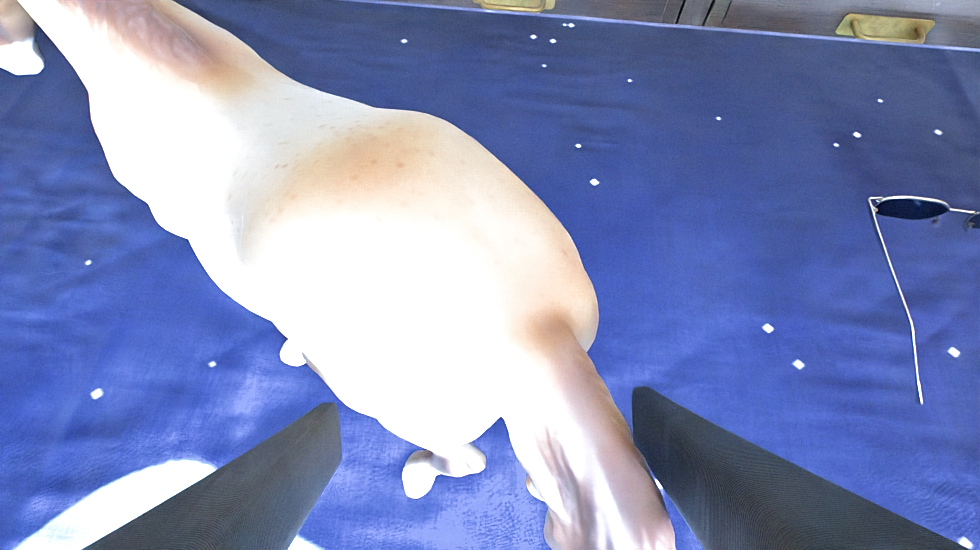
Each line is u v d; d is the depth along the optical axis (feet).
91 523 0.939
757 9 1.921
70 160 1.341
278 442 0.264
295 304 0.238
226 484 0.218
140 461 0.991
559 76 1.519
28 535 0.928
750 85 1.513
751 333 1.137
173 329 1.121
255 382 1.068
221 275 0.307
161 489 0.968
